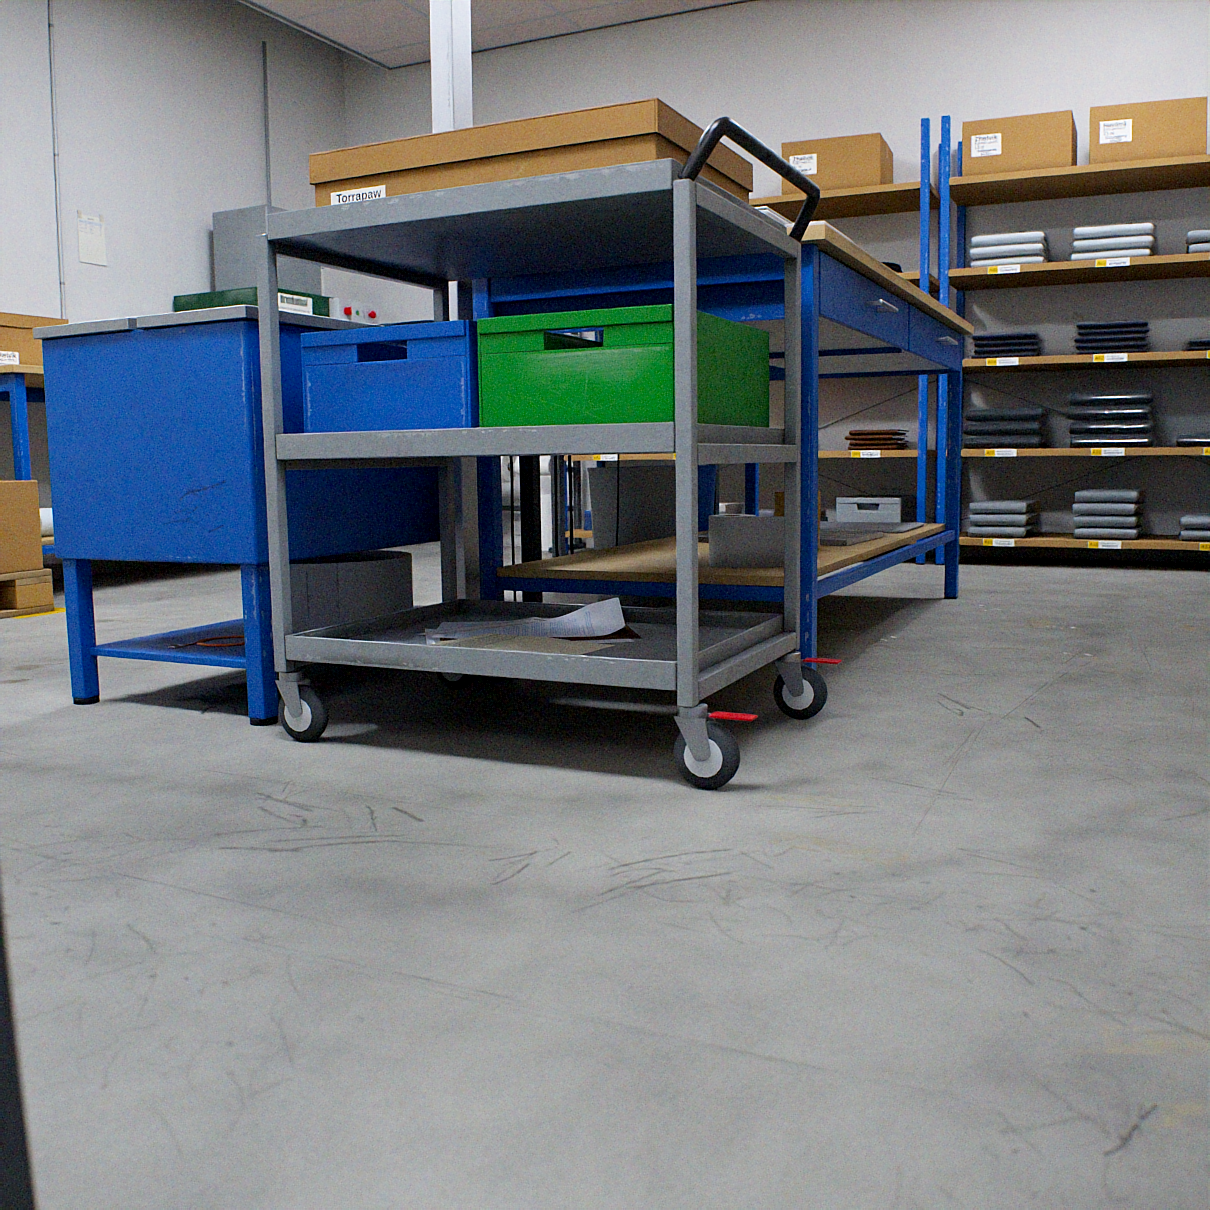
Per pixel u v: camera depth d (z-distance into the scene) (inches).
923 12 206.13
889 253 214.16
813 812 61.91
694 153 61.72
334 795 66.35
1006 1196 29.14
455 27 95.35
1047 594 155.17
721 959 43.88
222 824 61.14
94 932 46.89
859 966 43.01
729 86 223.28
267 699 84.18
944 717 83.65
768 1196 29.46
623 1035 38.14
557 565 99.82
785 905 49.09
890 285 105.16
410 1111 33.70
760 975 42.44
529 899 50.25
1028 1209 28.58
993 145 187.67
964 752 73.72
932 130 208.10
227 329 80.69
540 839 58.23
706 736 65.62
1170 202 192.77
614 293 91.97
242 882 52.58
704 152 61.64
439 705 90.51
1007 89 201.70
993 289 207.01
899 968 42.75
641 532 144.63
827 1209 28.87
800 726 81.68
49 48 190.74
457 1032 38.47
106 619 143.86
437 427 72.96
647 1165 30.92
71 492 89.45
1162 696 89.31
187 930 47.11
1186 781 66.07
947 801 63.37
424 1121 33.17
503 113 244.99
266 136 237.49
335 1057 36.86
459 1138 32.30
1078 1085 34.30
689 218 62.00
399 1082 35.32
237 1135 32.44
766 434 78.76
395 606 102.79
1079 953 43.57
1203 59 187.77
